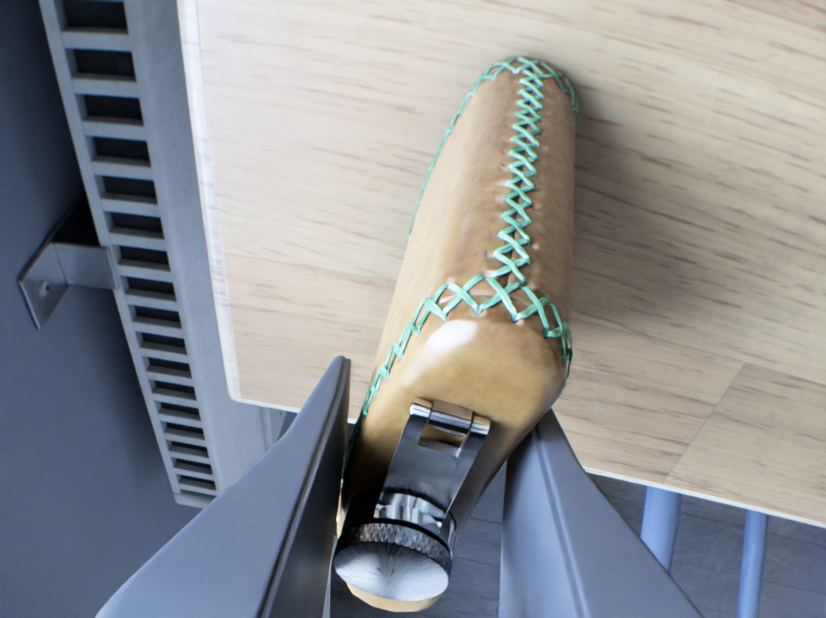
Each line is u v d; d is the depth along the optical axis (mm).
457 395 103
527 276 99
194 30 145
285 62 149
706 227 167
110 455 511
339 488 133
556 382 100
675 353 206
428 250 117
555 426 116
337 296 212
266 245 199
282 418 613
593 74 140
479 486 121
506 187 109
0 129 290
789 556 1536
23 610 424
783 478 244
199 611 82
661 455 247
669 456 247
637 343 206
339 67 149
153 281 387
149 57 266
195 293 393
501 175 111
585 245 180
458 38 139
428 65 145
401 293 129
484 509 1607
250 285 213
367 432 116
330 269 203
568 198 117
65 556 470
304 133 165
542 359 97
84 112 294
